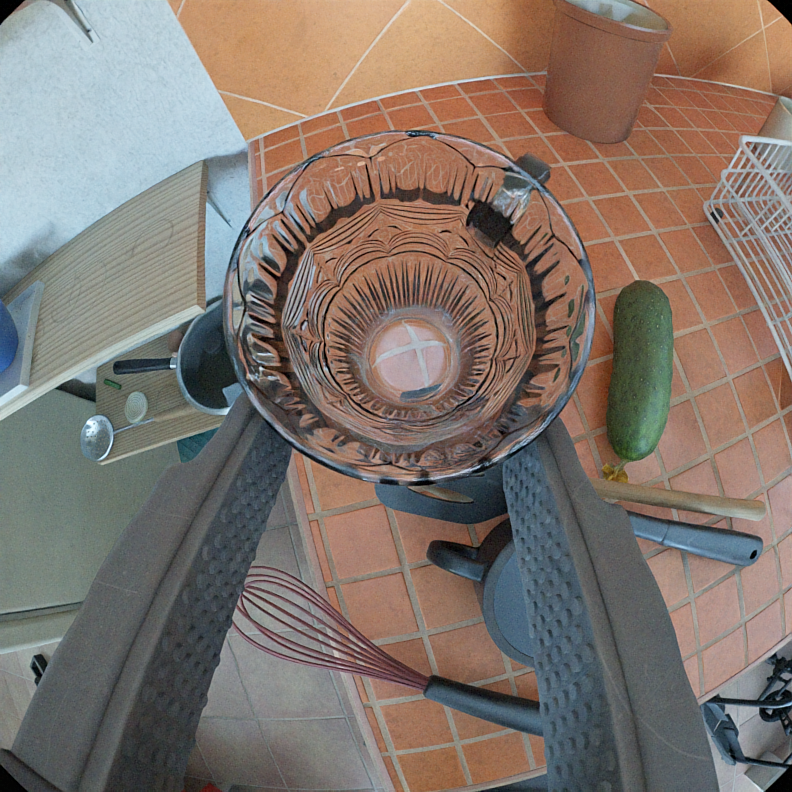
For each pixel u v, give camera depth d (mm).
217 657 53
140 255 376
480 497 239
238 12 235
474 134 355
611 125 304
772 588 198
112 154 339
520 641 168
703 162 316
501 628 172
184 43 251
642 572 51
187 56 267
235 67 298
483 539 254
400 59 344
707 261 283
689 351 265
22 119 221
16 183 289
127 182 390
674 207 303
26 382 356
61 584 540
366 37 306
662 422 219
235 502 65
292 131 395
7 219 324
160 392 724
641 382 224
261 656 1078
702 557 222
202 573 51
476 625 238
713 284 276
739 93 352
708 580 215
